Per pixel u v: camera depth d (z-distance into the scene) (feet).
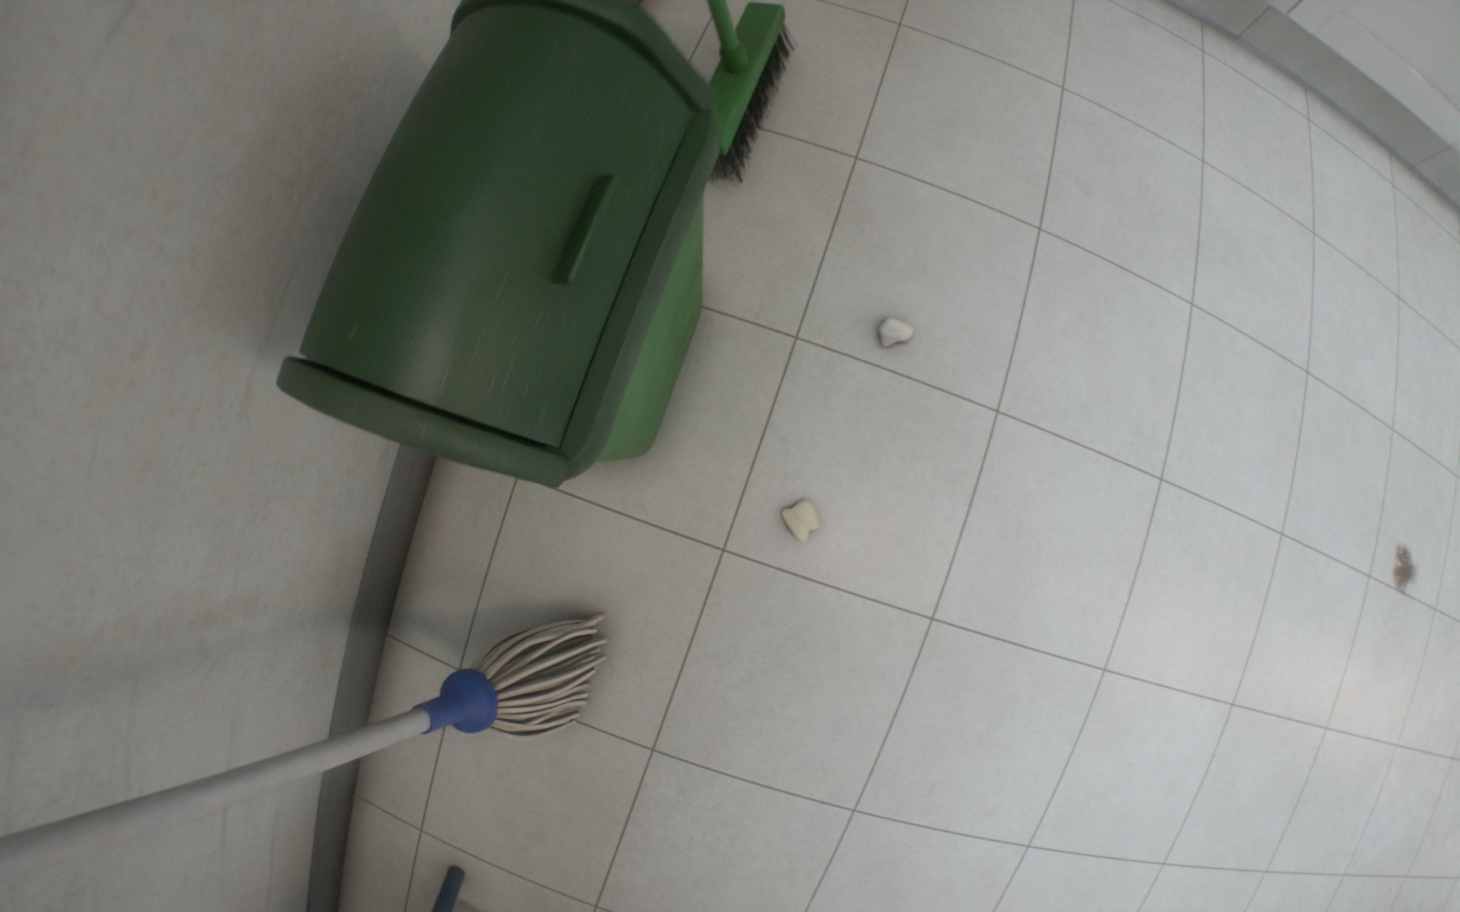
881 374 2.536
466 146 0.972
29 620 0.765
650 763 2.447
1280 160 2.569
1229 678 2.389
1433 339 2.465
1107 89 2.614
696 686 2.467
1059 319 2.534
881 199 2.590
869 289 2.562
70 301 0.748
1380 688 2.332
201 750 1.373
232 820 1.541
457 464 2.555
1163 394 2.498
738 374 2.550
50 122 0.578
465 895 2.412
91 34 0.576
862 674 2.453
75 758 0.888
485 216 0.991
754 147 2.622
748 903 2.386
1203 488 2.461
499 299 1.028
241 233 1.143
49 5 0.481
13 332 0.642
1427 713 2.295
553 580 2.511
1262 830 2.308
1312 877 2.257
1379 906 2.195
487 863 2.424
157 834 1.170
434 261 0.967
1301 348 2.491
